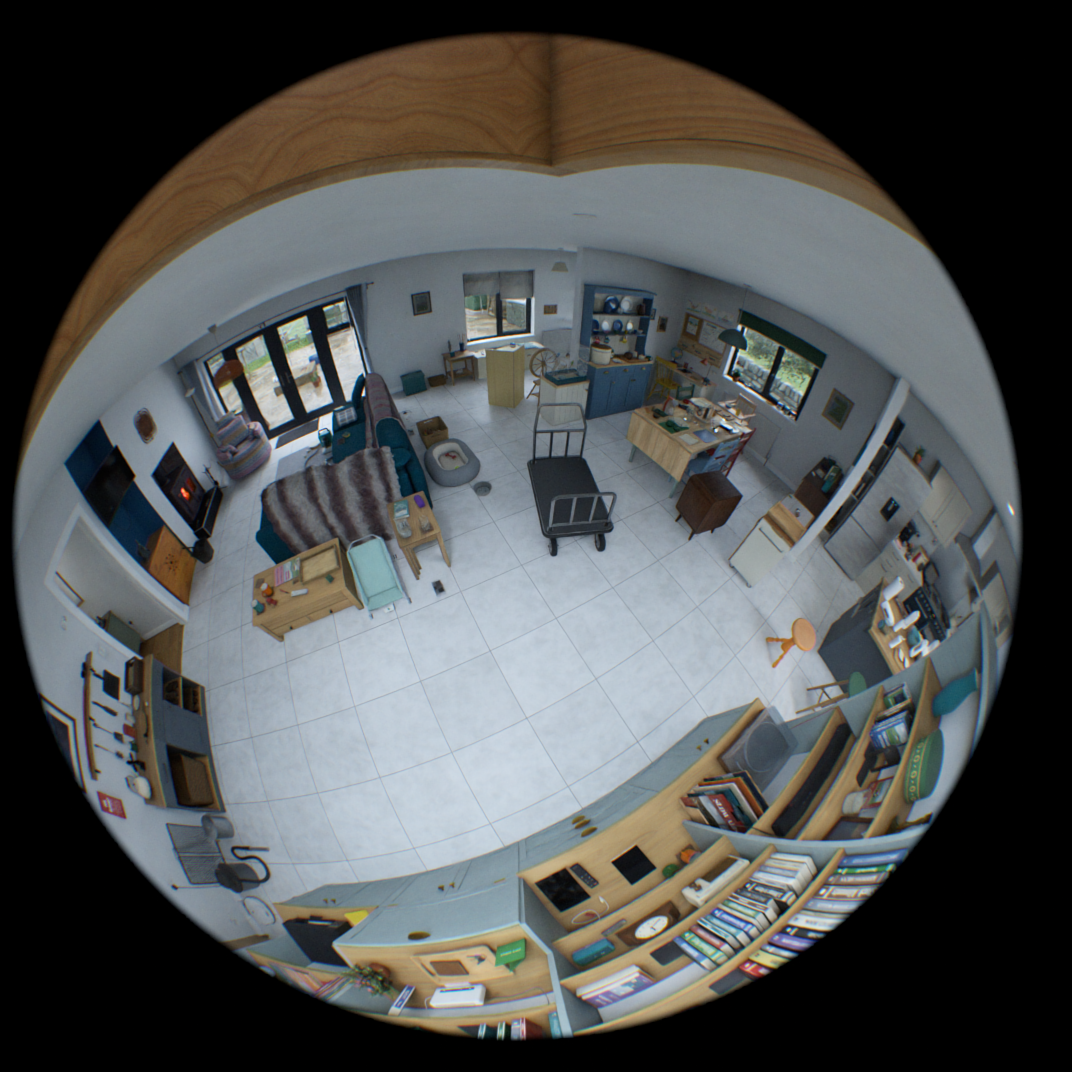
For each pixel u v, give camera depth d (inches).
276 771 58.19
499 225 41.19
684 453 111.16
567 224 37.37
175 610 79.29
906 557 63.16
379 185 10.11
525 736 74.31
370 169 6.54
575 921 23.46
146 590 62.60
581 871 31.42
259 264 19.35
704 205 10.97
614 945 12.79
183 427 107.56
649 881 28.11
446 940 13.50
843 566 101.38
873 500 76.97
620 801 50.12
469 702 80.52
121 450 51.23
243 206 4.04
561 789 64.11
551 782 65.55
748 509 129.97
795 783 22.87
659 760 62.81
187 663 73.84
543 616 98.24
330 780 60.71
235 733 62.42
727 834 23.30
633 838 35.47
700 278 130.35
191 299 14.54
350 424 147.23
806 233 6.29
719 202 9.13
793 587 100.25
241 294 35.80
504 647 91.61
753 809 27.59
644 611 98.35
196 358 100.26
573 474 125.00
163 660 70.62
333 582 86.41
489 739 73.69
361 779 62.73
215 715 64.18
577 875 30.88
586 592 103.63
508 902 22.63
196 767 42.33
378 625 95.10
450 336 196.51
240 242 8.99
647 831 36.03
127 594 57.21
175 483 96.99
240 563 109.03
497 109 4.72
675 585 104.34
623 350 164.87
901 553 65.75
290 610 79.83
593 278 121.69
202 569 105.45
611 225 32.24
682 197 10.96
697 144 3.06
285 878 31.52
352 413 147.44
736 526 122.63
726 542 116.72
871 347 32.80
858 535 89.44
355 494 99.67
